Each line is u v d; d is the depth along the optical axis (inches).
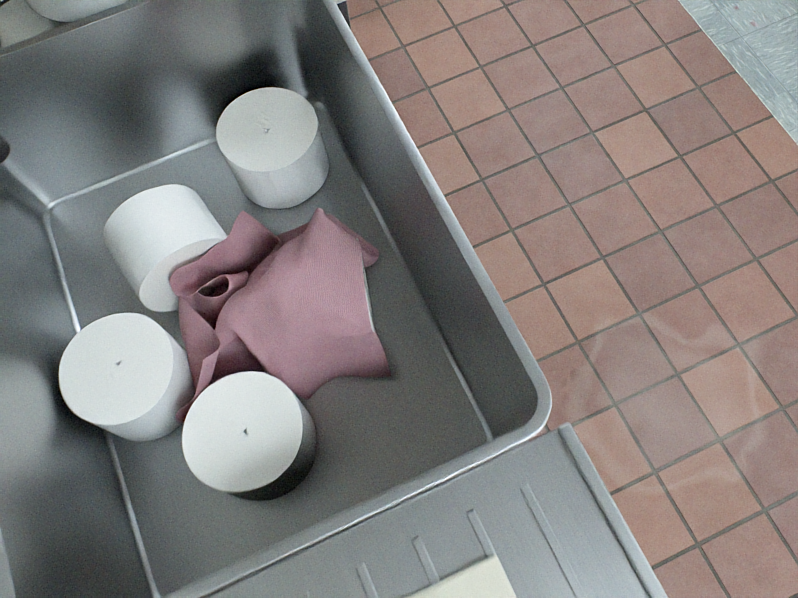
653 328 60.96
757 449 56.64
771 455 56.41
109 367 30.66
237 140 34.95
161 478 32.51
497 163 68.10
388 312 35.12
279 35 35.54
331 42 32.07
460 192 67.06
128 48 32.46
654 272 62.95
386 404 33.33
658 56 72.05
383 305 35.28
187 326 32.83
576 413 58.46
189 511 31.88
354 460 32.40
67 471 28.39
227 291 31.93
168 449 33.02
